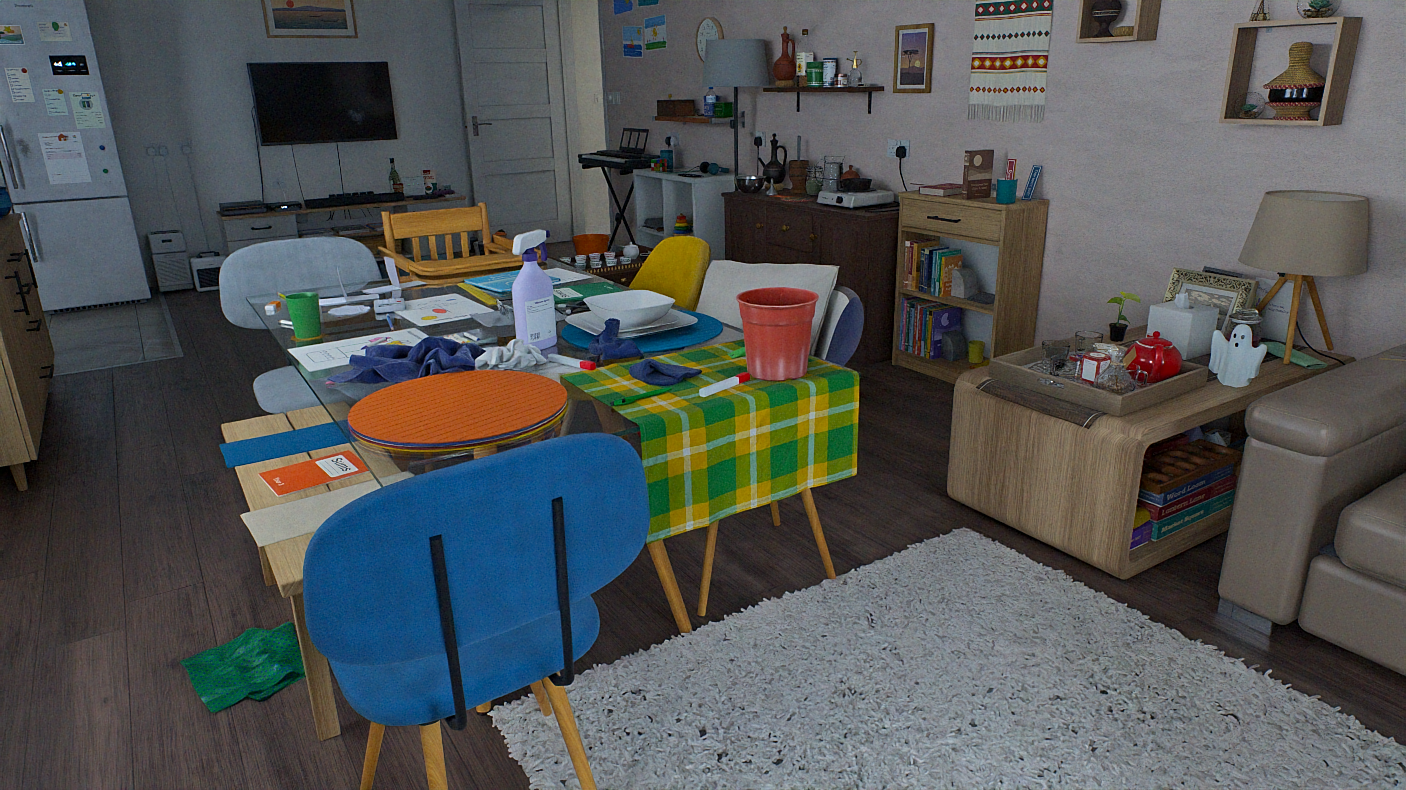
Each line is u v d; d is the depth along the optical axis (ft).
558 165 25.244
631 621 7.686
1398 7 8.682
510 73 23.860
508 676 4.609
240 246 20.562
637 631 7.544
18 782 6.037
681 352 6.576
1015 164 11.963
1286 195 9.440
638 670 6.907
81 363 15.346
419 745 6.296
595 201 26.685
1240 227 10.310
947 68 13.401
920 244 13.536
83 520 9.712
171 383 14.190
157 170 20.645
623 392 5.758
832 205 14.640
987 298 12.952
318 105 21.756
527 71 24.105
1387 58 8.834
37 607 8.087
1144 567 8.200
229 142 21.263
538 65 24.232
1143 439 7.605
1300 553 6.917
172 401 13.368
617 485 4.318
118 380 14.394
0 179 17.697
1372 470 7.162
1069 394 8.249
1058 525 8.403
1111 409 7.924
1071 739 6.103
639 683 6.767
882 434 11.569
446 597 3.951
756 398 5.603
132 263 19.014
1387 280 9.195
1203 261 10.742
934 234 13.076
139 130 20.264
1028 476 8.590
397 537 3.752
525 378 5.896
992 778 5.785
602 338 6.506
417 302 8.258
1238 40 9.614
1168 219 11.004
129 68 19.869
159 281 20.438
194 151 20.934
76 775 6.087
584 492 4.199
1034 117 12.311
